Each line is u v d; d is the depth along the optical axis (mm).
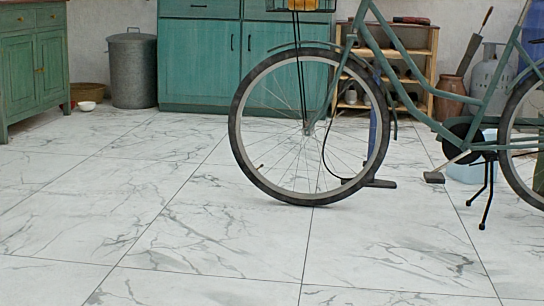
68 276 1798
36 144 3287
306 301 1708
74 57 4677
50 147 3236
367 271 1907
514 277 1882
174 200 2491
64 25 3886
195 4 4006
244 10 3976
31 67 3508
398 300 1727
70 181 2682
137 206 2407
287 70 4039
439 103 4173
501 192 2725
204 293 1734
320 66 4008
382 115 2327
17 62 3334
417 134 3827
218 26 4024
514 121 2339
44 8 3596
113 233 2133
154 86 4372
